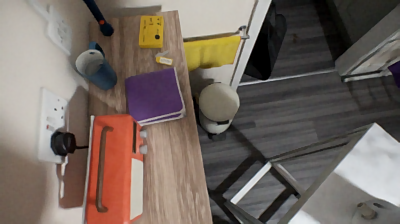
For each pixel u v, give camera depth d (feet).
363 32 5.081
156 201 1.724
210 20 2.926
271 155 5.024
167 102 1.959
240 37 3.084
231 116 4.043
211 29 3.108
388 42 4.329
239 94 5.509
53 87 1.503
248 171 4.906
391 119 5.325
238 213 2.970
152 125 1.924
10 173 1.052
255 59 5.822
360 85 5.617
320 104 5.438
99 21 2.044
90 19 2.343
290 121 5.290
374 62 5.300
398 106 5.437
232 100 4.083
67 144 1.388
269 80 5.638
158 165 1.814
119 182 1.358
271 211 4.641
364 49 4.795
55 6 1.684
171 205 1.716
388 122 5.299
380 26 4.330
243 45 3.590
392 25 4.084
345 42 5.971
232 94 4.132
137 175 1.559
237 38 3.084
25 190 1.127
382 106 5.433
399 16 3.928
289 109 5.389
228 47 3.235
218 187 4.792
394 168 1.755
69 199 1.488
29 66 1.297
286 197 4.733
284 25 5.291
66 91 1.660
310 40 6.054
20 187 1.098
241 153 5.034
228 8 2.769
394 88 5.597
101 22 2.047
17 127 1.138
